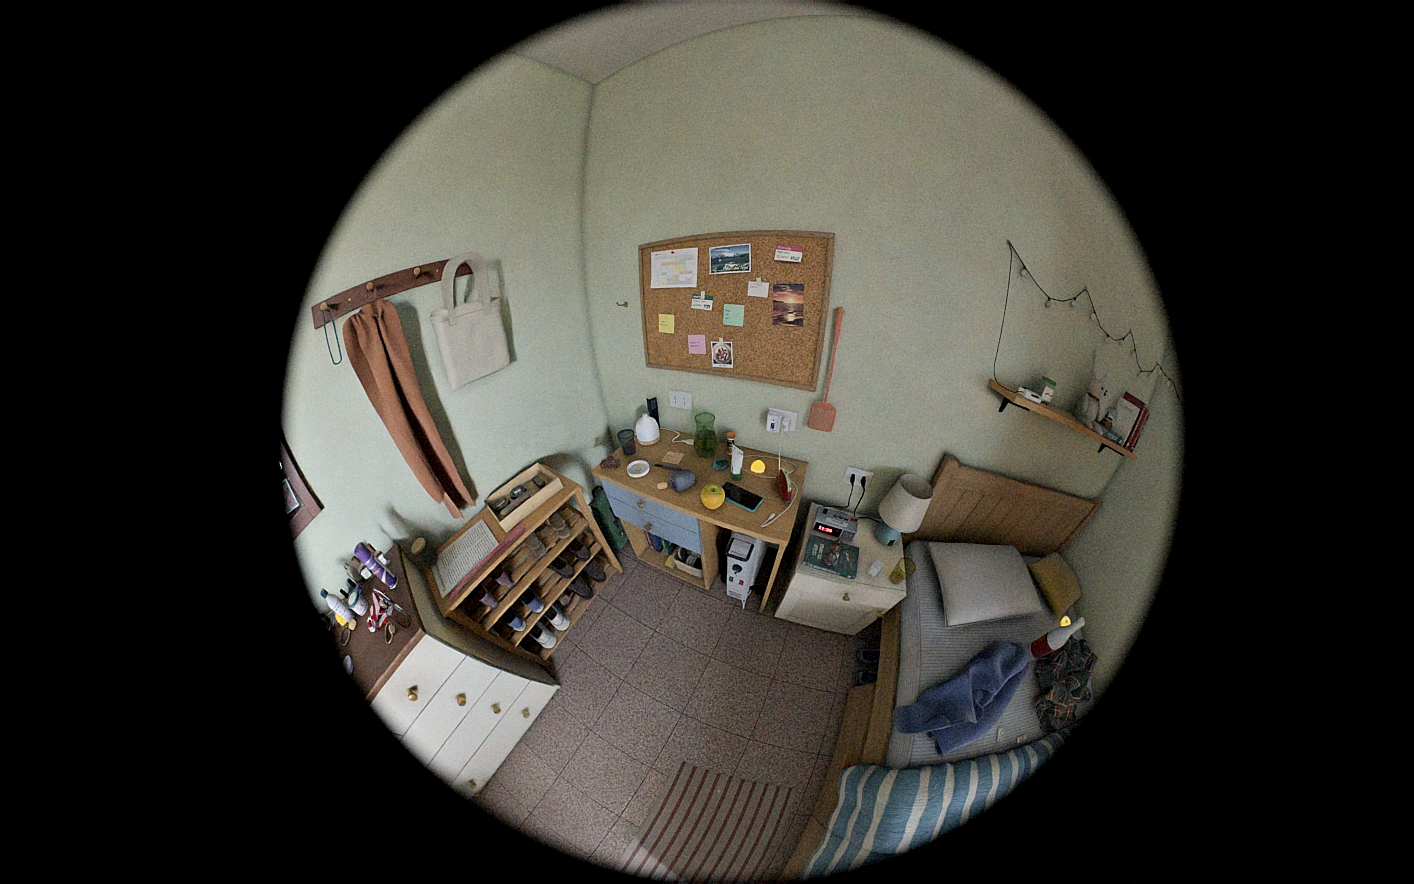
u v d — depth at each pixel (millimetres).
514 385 791
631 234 774
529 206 535
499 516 685
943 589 627
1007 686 232
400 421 320
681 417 1152
